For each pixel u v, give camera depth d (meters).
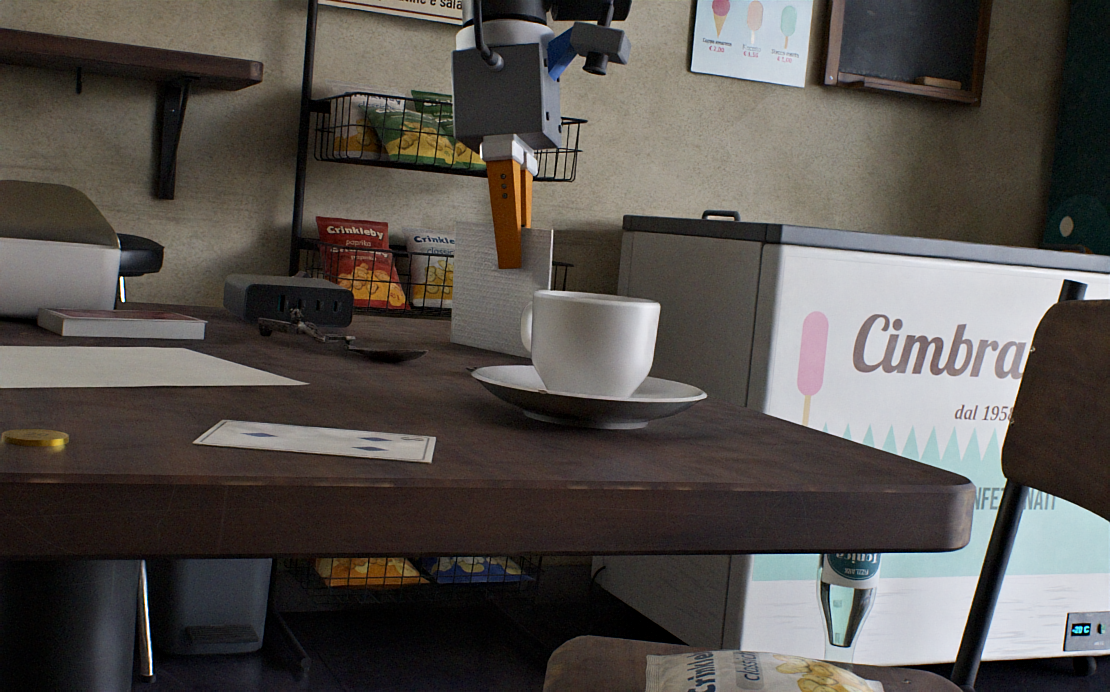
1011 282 2.588
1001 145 3.412
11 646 0.740
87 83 2.570
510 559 2.716
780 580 2.463
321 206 2.768
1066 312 1.237
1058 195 3.383
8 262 0.862
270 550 0.455
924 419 2.546
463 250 0.980
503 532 0.485
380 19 2.771
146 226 2.640
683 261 2.700
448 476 0.482
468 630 2.815
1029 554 2.682
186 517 0.443
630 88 3.002
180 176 2.654
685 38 3.040
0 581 0.747
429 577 2.658
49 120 2.551
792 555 2.466
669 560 2.694
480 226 0.964
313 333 0.883
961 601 2.630
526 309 0.688
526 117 0.910
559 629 2.879
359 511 0.465
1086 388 1.167
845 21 3.166
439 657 2.627
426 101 2.424
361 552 0.467
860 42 3.188
